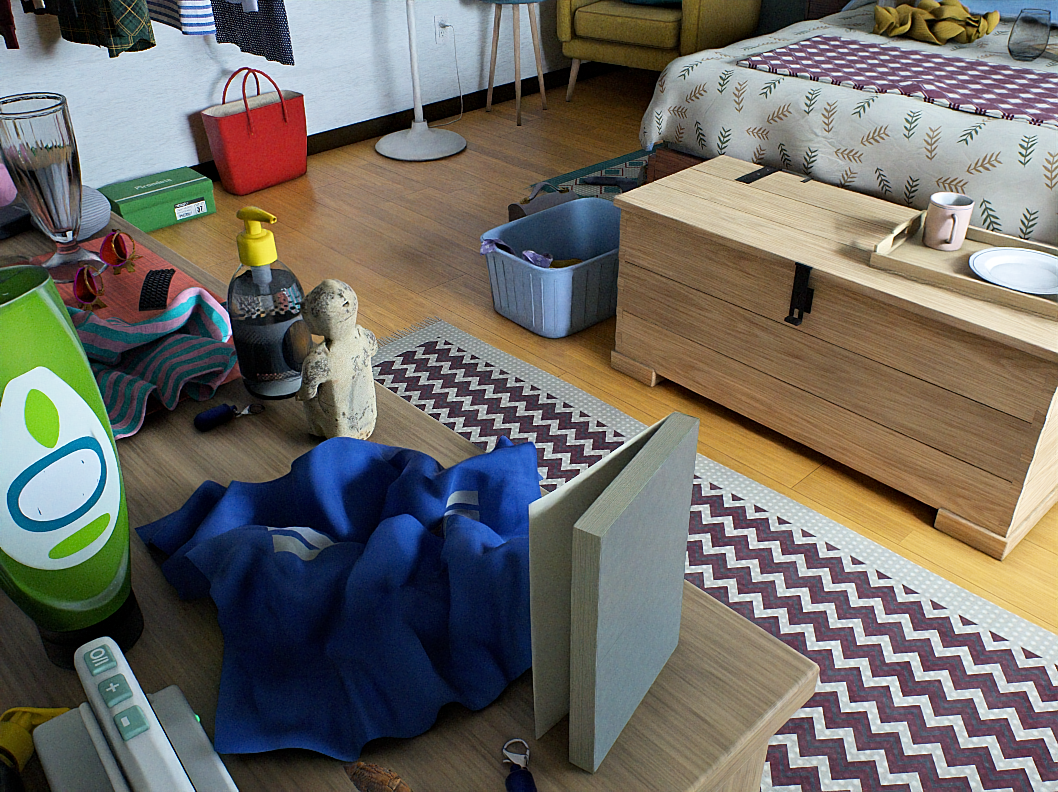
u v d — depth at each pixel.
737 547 1.871
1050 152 1.971
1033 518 1.876
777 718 0.545
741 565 1.828
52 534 0.515
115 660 0.458
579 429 2.217
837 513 1.957
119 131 3.335
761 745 0.544
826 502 1.987
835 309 1.896
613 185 3.544
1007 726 1.511
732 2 4.104
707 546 1.875
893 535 1.898
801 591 1.767
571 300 2.523
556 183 3.571
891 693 1.568
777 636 1.676
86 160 3.296
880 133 2.196
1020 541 1.878
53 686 0.561
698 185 2.261
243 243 0.755
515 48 4.047
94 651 0.461
